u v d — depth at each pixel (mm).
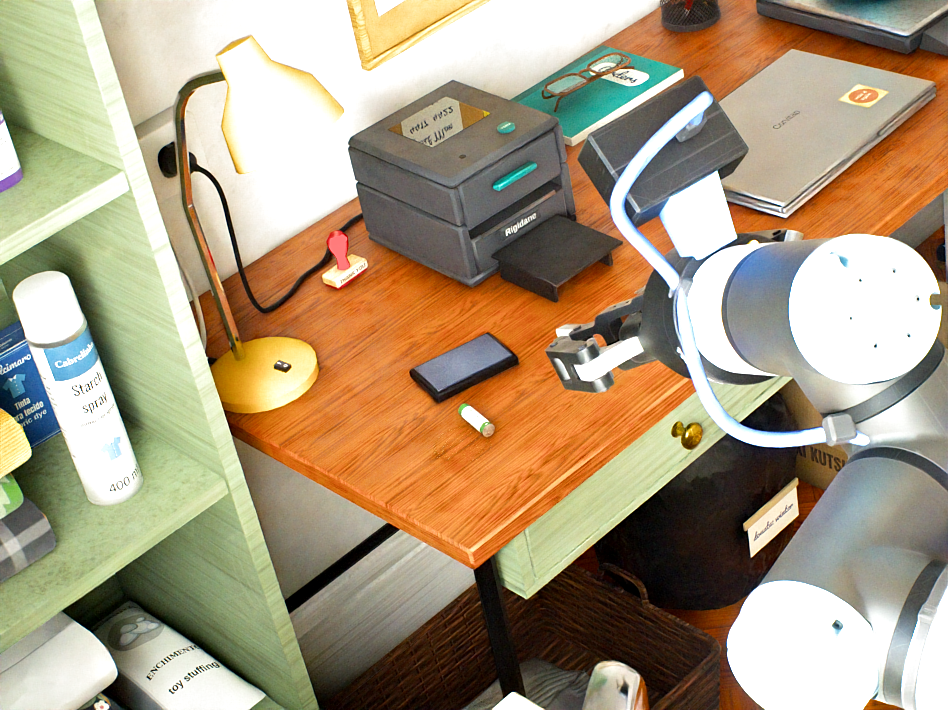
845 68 2279
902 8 2346
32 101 1647
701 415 1928
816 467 2794
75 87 1568
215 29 2074
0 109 1569
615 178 862
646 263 2039
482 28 2374
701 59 2416
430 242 2064
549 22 2460
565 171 2082
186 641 2009
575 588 2551
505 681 1878
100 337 1826
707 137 872
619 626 2513
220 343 2057
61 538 1751
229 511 1822
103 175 1584
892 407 784
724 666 2549
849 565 731
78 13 1497
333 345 2014
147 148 2019
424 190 2015
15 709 1753
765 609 723
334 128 2250
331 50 2206
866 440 794
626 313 965
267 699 2024
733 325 833
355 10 2192
